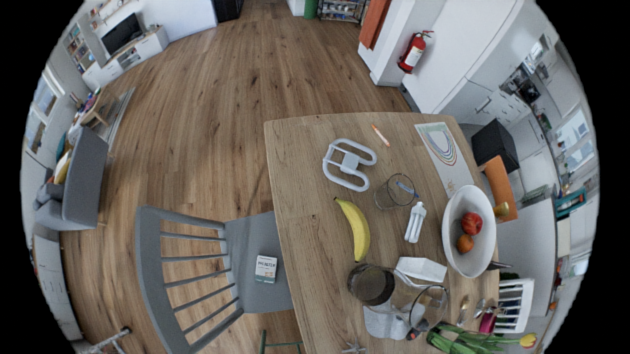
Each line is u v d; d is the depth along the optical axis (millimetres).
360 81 1671
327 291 383
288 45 1822
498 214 408
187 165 1212
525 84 1046
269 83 1547
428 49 1093
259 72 1599
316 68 1680
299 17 2222
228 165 1242
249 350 817
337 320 357
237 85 1517
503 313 225
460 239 412
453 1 532
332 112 1479
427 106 1386
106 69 1251
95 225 743
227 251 645
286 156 488
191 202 1125
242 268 630
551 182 865
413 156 530
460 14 566
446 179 515
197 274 967
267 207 1171
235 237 668
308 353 318
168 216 367
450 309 366
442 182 509
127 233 957
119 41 1072
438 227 457
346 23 2270
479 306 354
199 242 1043
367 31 1432
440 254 429
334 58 1783
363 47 1744
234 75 1568
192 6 1466
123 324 615
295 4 2021
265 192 1203
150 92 1461
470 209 449
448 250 350
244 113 1405
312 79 1609
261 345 684
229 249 649
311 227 432
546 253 434
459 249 407
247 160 1268
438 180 511
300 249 412
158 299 240
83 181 646
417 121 587
